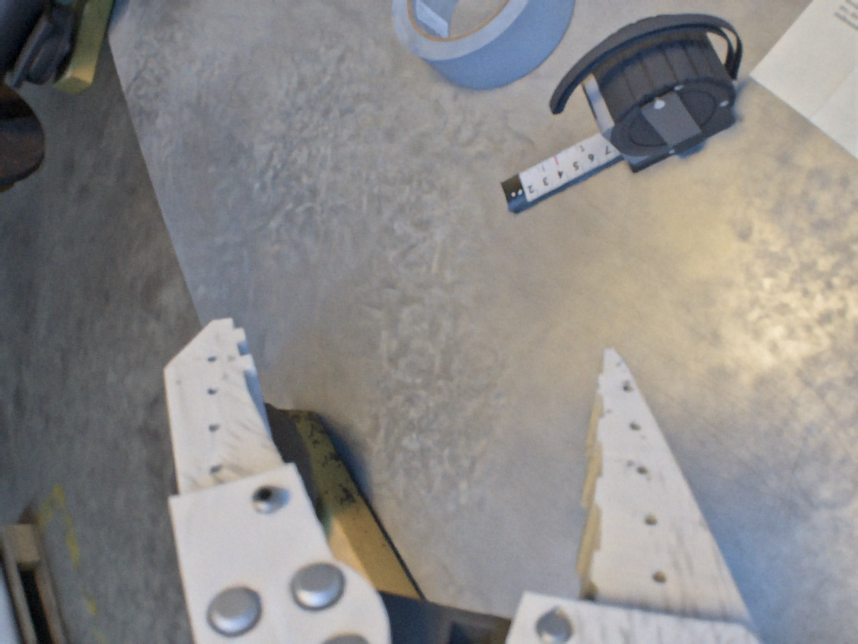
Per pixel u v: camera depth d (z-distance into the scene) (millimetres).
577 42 388
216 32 629
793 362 296
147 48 718
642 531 91
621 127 308
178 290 1774
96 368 2010
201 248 585
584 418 356
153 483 1740
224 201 574
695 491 315
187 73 650
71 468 2051
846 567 266
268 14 580
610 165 366
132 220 1988
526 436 375
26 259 2518
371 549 398
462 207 422
